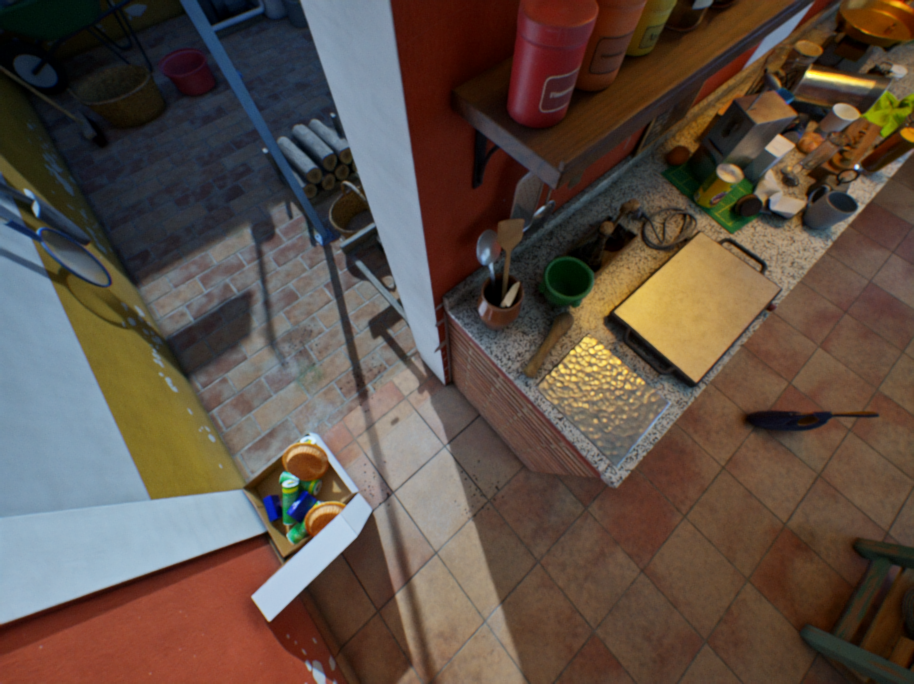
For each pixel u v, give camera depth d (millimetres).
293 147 2107
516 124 387
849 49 1121
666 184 1079
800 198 1056
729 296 883
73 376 1137
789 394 1740
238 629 1014
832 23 1428
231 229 2154
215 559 1120
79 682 644
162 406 1436
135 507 975
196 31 3002
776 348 1837
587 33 307
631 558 1465
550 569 1449
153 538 957
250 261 2060
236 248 2096
